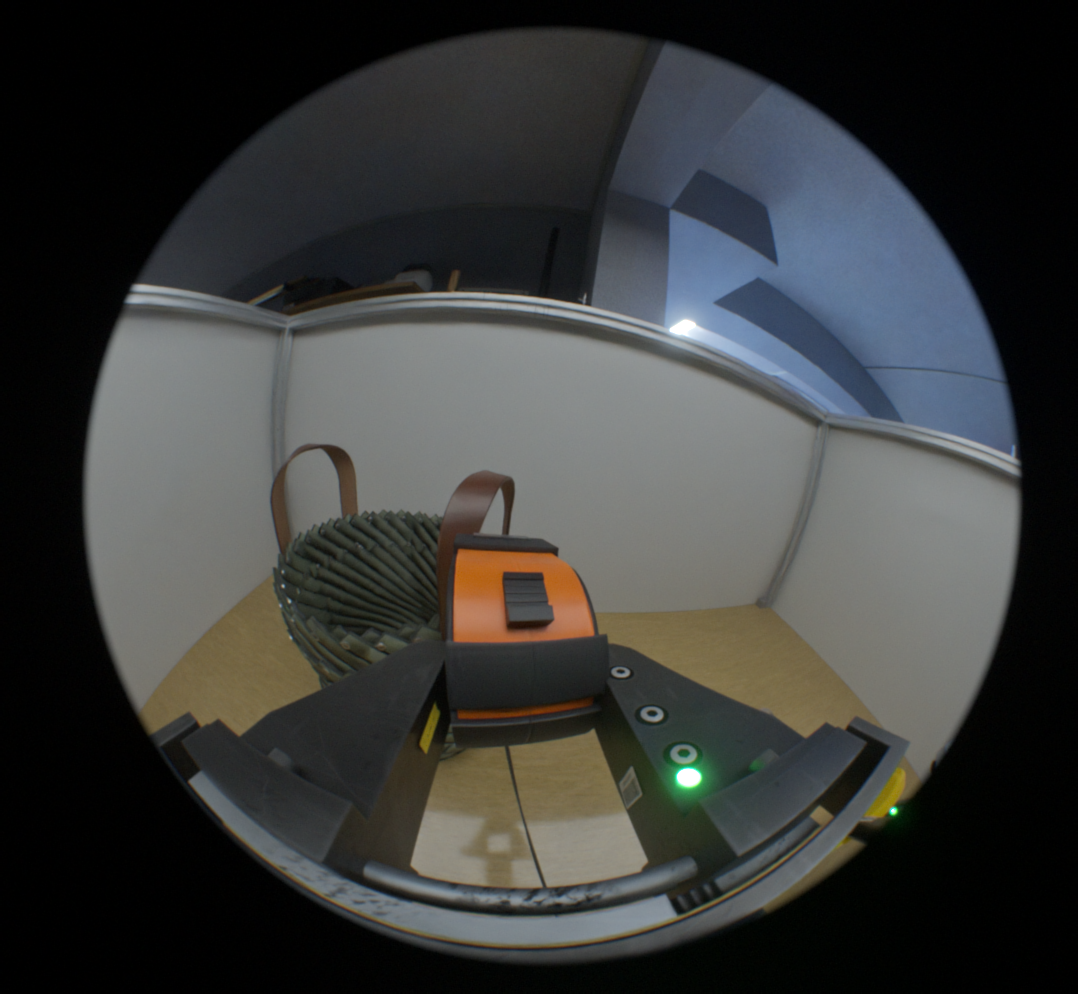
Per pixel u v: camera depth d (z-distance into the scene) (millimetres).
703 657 461
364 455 461
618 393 466
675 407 478
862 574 337
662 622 580
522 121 241
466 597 69
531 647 62
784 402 485
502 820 151
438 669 64
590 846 120
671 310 1080
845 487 427
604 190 452
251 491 350
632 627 558
